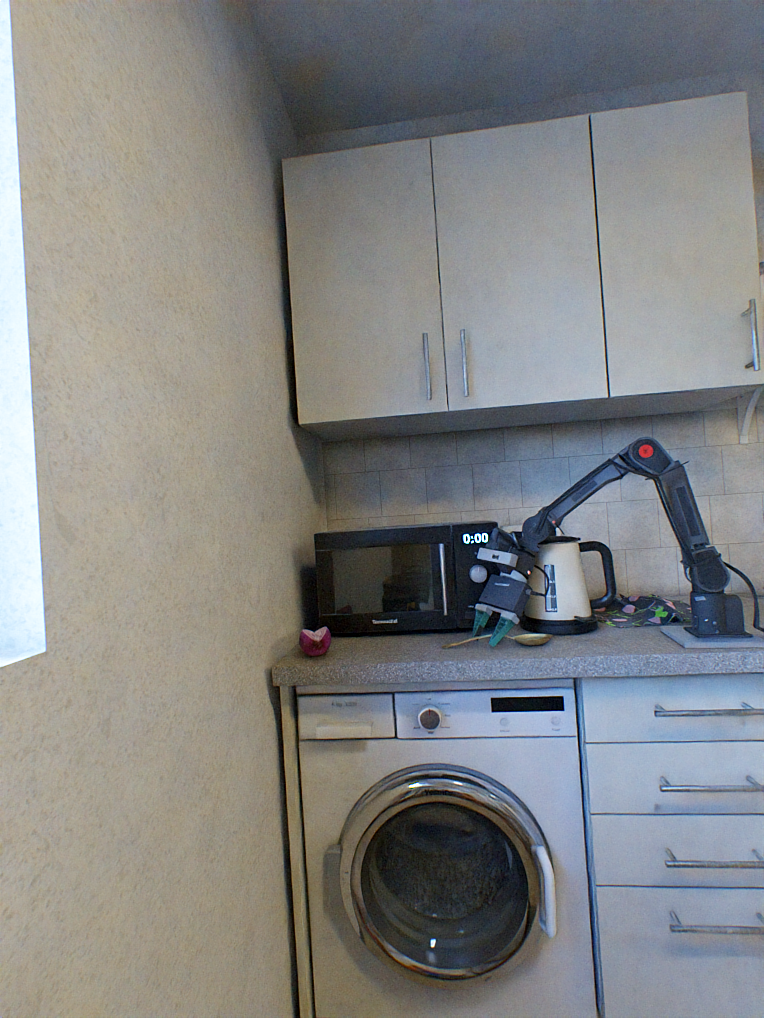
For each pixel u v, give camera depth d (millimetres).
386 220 1327
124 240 663
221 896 810
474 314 1300
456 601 1269
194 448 819
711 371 1236
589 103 1592
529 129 1287
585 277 1270
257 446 1116
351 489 1664
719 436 1539
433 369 1311
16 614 491
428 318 1314
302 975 1087
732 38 1434
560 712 1053
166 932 654
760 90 1536
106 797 558
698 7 1337
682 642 1013
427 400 1313
